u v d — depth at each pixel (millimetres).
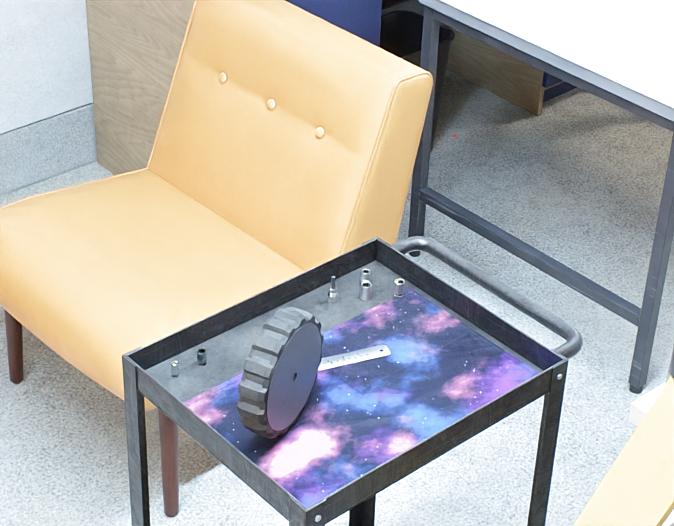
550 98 4818
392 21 4442
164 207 3436
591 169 4467
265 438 2208
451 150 4538
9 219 3296
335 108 3185
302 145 3257
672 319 3861
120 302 3064
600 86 3321
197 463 3364
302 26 3280
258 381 2100
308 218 3244
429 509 3264
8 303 3220
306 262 3265
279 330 2117
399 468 2135
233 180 3399
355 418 2251
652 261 3408
